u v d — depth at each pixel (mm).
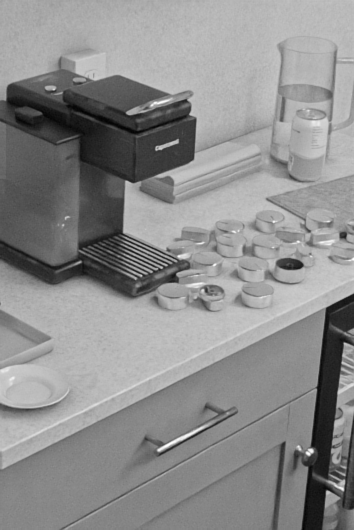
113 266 2250
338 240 2435
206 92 2739
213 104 2766
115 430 2036
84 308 2190
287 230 2419
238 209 2543
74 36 2435
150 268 2253
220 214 2520
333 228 2440
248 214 2526
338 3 2951
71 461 1987
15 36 2339
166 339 2119
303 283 2302
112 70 2531
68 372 2021
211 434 2217
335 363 2417
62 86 2277
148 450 2110
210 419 2134
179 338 2123
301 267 2321
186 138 2190
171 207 2536
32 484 1942
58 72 2334
